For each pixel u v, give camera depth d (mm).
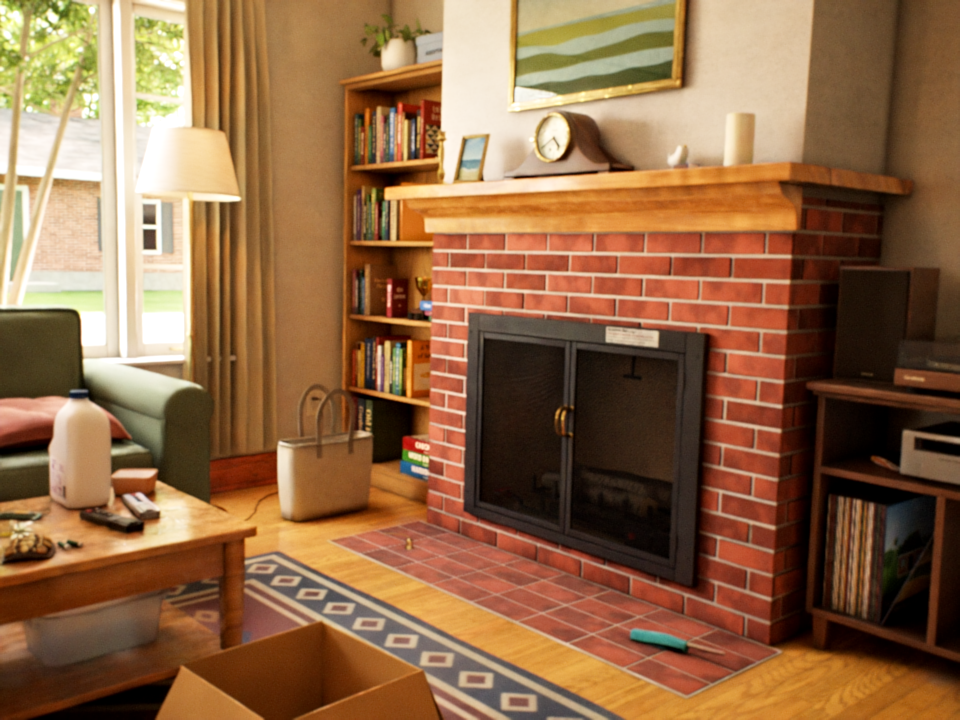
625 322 2931
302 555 3300
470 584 3037
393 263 4553
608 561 3034
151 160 3489
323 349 4452
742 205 2556
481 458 3444
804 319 2582
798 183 2416
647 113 2867
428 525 3688
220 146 3556
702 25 2710
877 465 2589
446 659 2468
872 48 2689
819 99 2529
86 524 2132
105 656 2129
